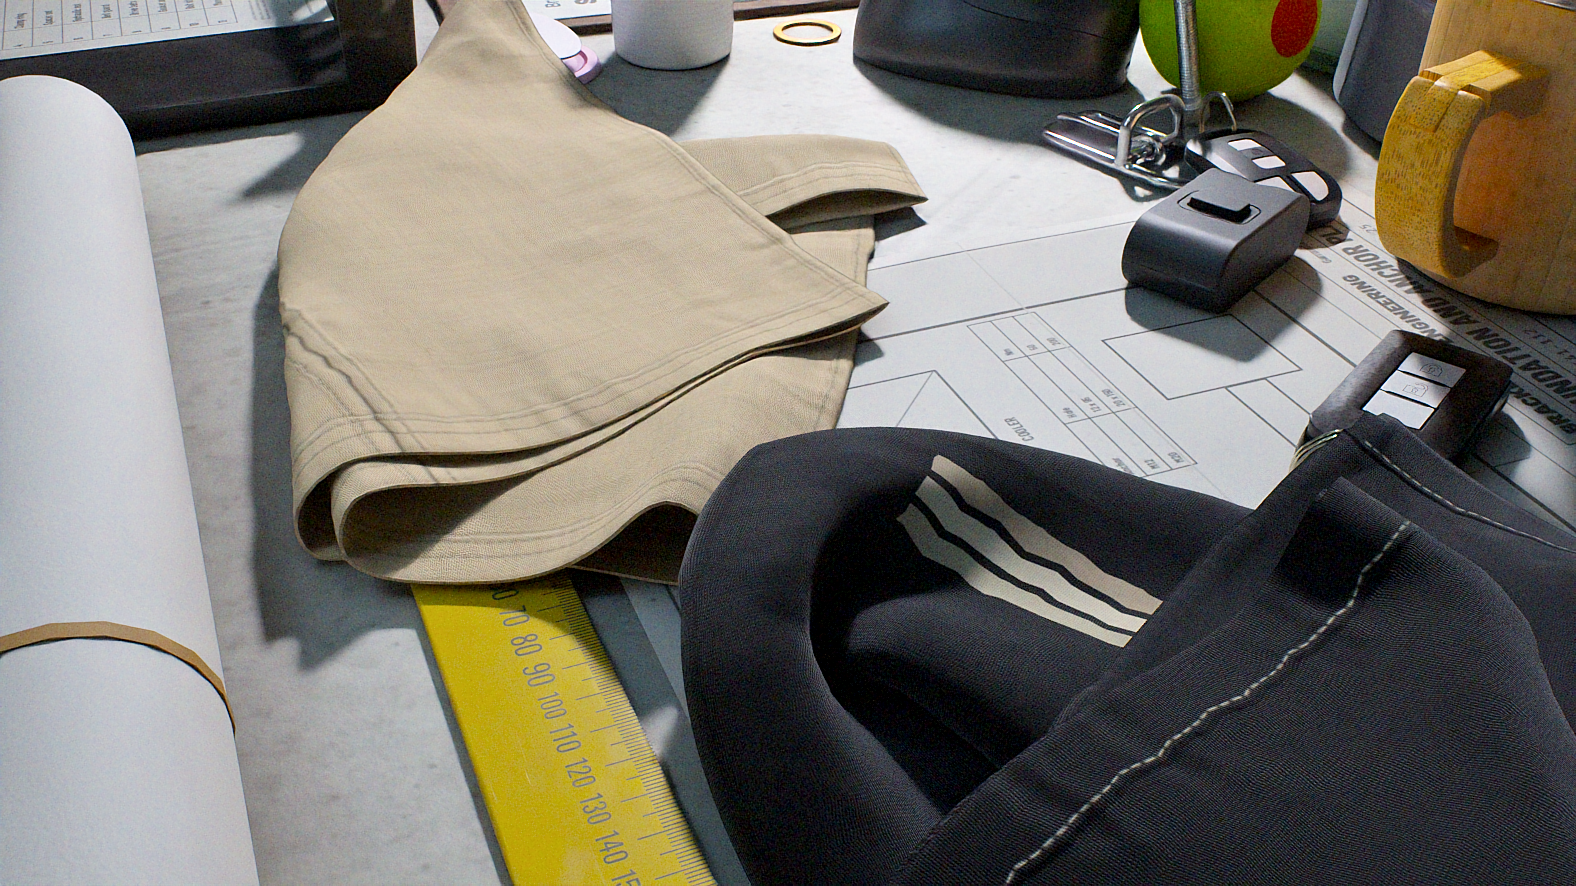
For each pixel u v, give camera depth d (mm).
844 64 622
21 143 428
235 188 522
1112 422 404
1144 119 576
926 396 415
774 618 297
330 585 348
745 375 397
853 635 310
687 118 574
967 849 257
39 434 308
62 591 268
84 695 248
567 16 654
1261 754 266
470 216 478
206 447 393
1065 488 341
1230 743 268
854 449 337
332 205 463
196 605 291
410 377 394
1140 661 295
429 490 368
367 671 325
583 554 337
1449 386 394
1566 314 449
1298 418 406
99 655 257
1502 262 443
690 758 304
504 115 541
